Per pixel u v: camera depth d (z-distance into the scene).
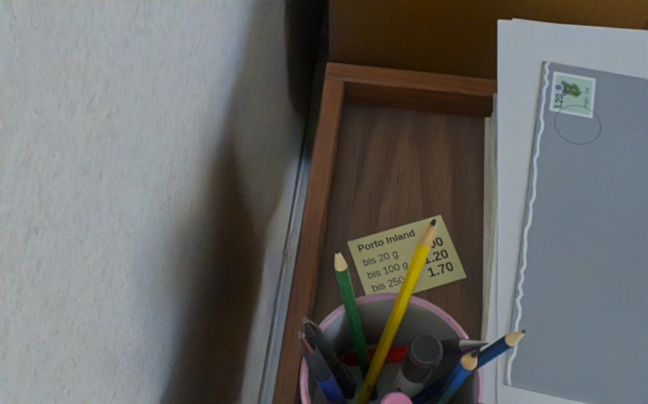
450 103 0.586
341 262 0.389
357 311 0.423
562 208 0.469
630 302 0.443
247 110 0.711
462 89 0.571
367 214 0.565
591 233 0.462
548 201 0.472
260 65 0.753
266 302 1.035
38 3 0.269
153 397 0.494
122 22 0.355
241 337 0.846
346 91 0.592
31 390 0.303
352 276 0.544
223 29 0.569
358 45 0.865
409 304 0.430
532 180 0.478
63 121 0.302
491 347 0.387
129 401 0.441
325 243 0.556
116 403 0.417
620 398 0.419
